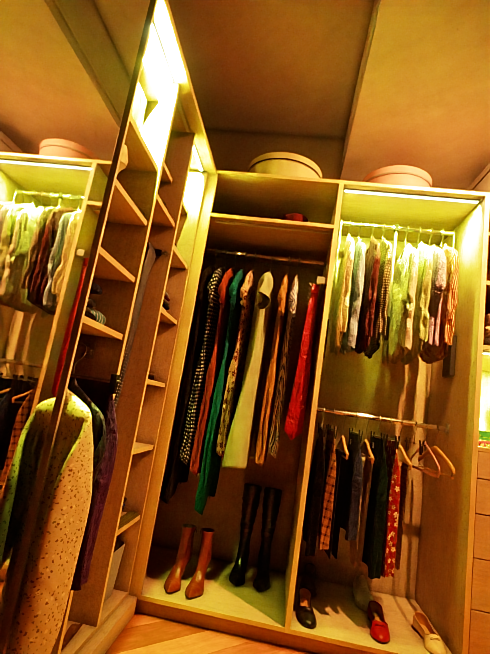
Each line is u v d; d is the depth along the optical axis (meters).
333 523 1.871
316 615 1.813
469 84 1.775
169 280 2.001
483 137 2.068
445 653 1.634
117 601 1.649
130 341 1.531
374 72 1.790
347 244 2.134
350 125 2.204
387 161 2.370
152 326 1.655
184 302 1.989
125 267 1.413
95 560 1.498
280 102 2.510
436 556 1.951
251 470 2.367
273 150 2.776
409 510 2.241
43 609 0.860
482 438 2.022
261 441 1.918
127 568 1.756
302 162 2.163
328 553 1.880
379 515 1.797
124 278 1.362
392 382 2.385
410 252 2.049
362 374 2.411
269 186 2.160
